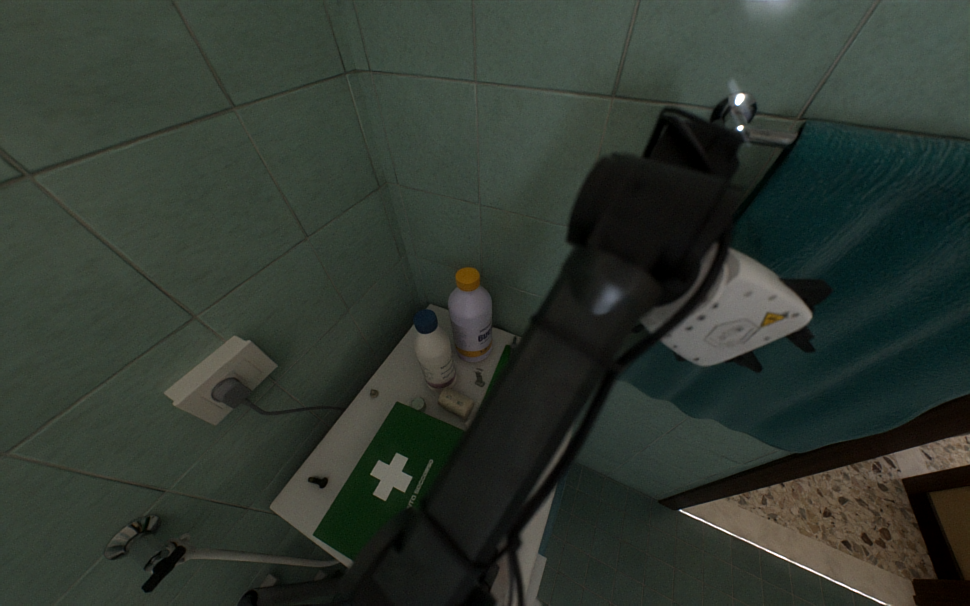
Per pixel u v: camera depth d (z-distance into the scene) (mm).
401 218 724
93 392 337
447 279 817
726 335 258
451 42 417
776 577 1105
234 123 379
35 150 254
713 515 1238
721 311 238
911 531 1184
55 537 343
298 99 440
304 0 404
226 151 381
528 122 447
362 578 175
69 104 262
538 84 407
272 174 441
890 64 272
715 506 1259
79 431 336
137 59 290
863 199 275
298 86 433
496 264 692
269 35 382
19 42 231
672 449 927
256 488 599
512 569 189
